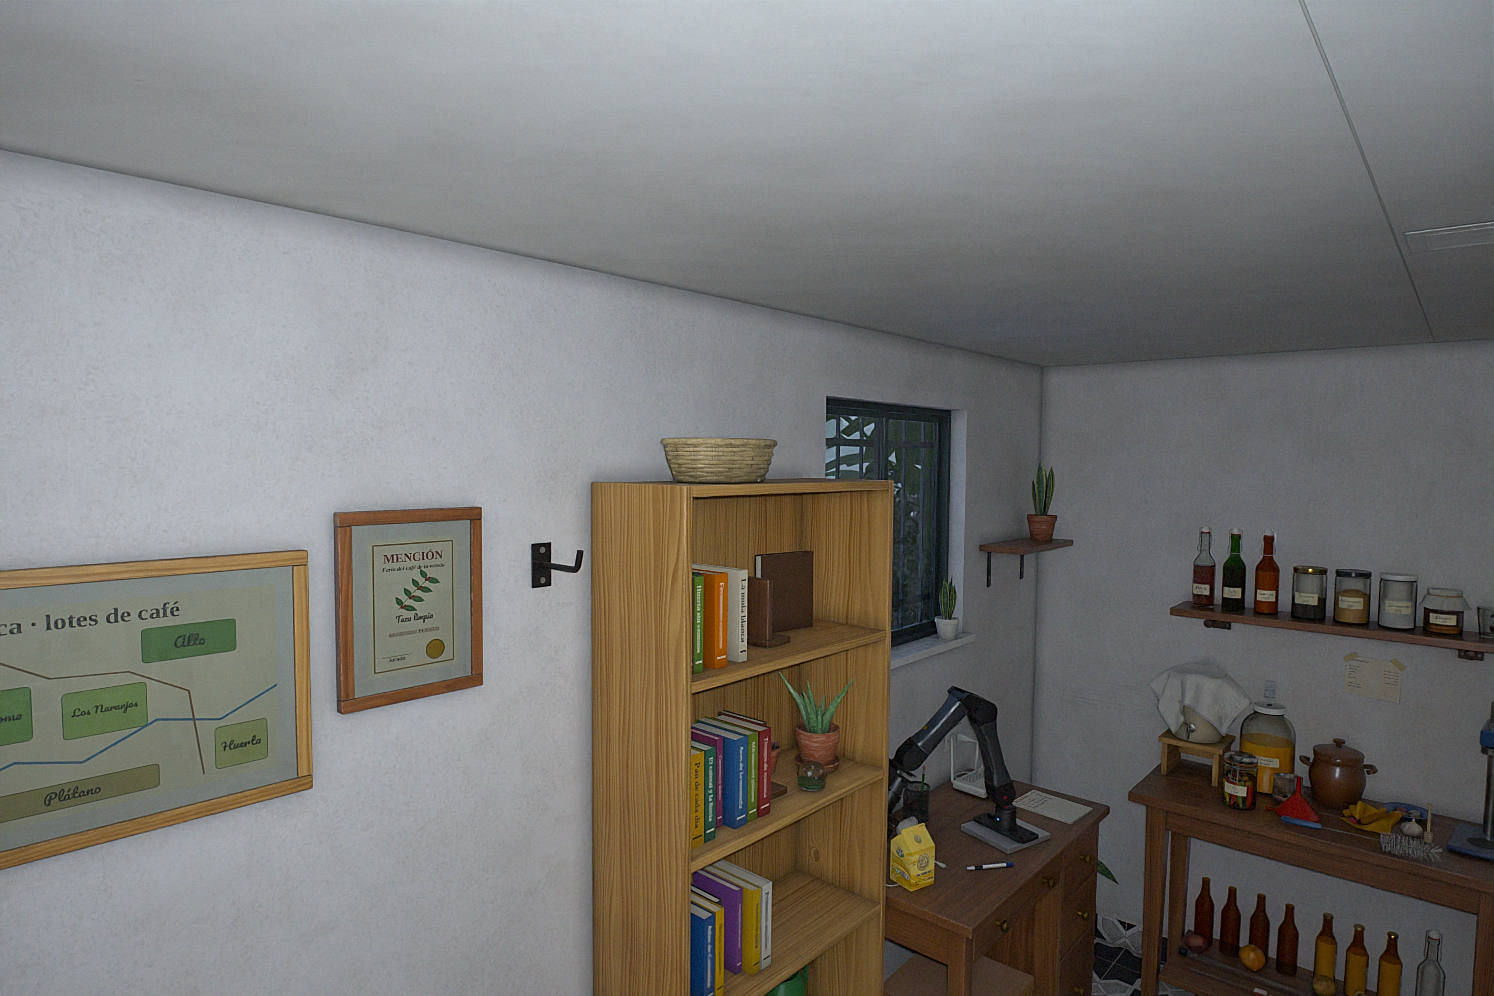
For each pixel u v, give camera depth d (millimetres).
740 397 1987
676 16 691
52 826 1035
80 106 863
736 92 837
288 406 1244
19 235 1002
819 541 2123
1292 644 2739
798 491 1724
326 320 1280
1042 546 2928
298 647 1248
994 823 2410
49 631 1027
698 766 1589
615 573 1619
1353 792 2506
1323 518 2671
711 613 1614
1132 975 2950
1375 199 1137
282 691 1238
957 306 2001
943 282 1732
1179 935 2903
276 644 1229
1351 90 804
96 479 1071
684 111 885
